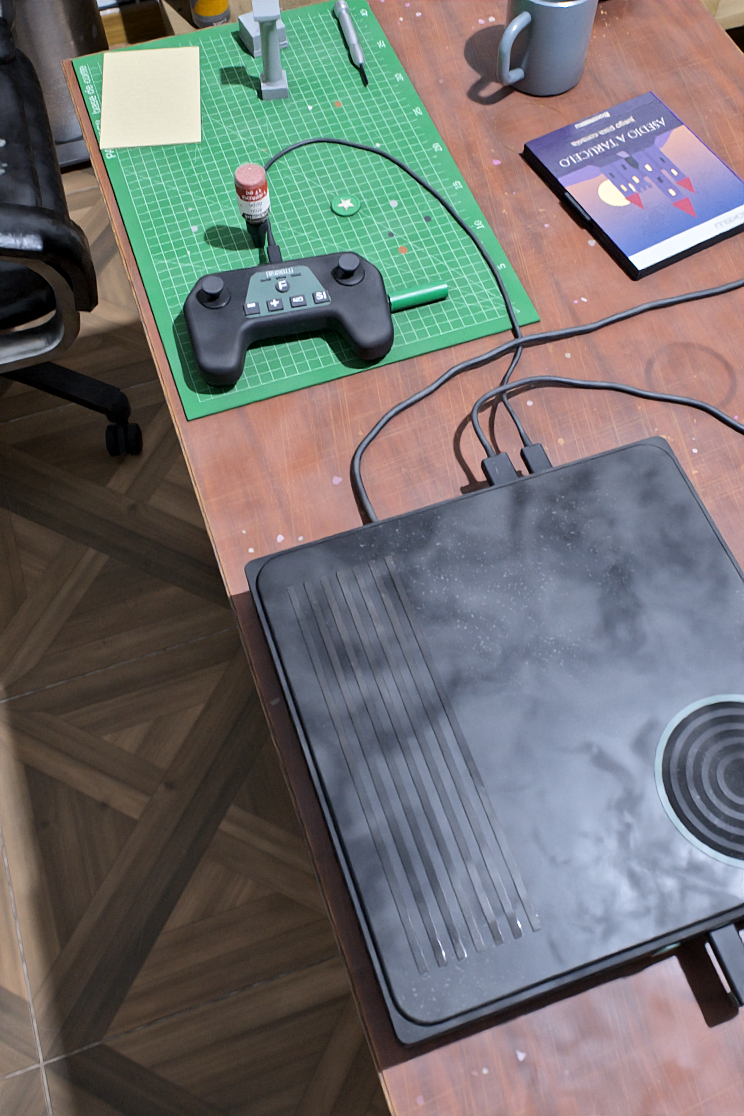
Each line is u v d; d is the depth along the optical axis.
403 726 0.624
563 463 0.774
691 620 0.655
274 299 0.802
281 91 0.952
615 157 0.904
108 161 0.922
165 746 1.440
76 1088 1.244
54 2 1.724
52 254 1.110
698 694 0.632
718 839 0.590
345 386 0.809
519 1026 0.596
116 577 1.563
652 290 0.851
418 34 1.005
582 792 0.604
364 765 0.613
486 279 0.854
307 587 0.667
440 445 0.782
